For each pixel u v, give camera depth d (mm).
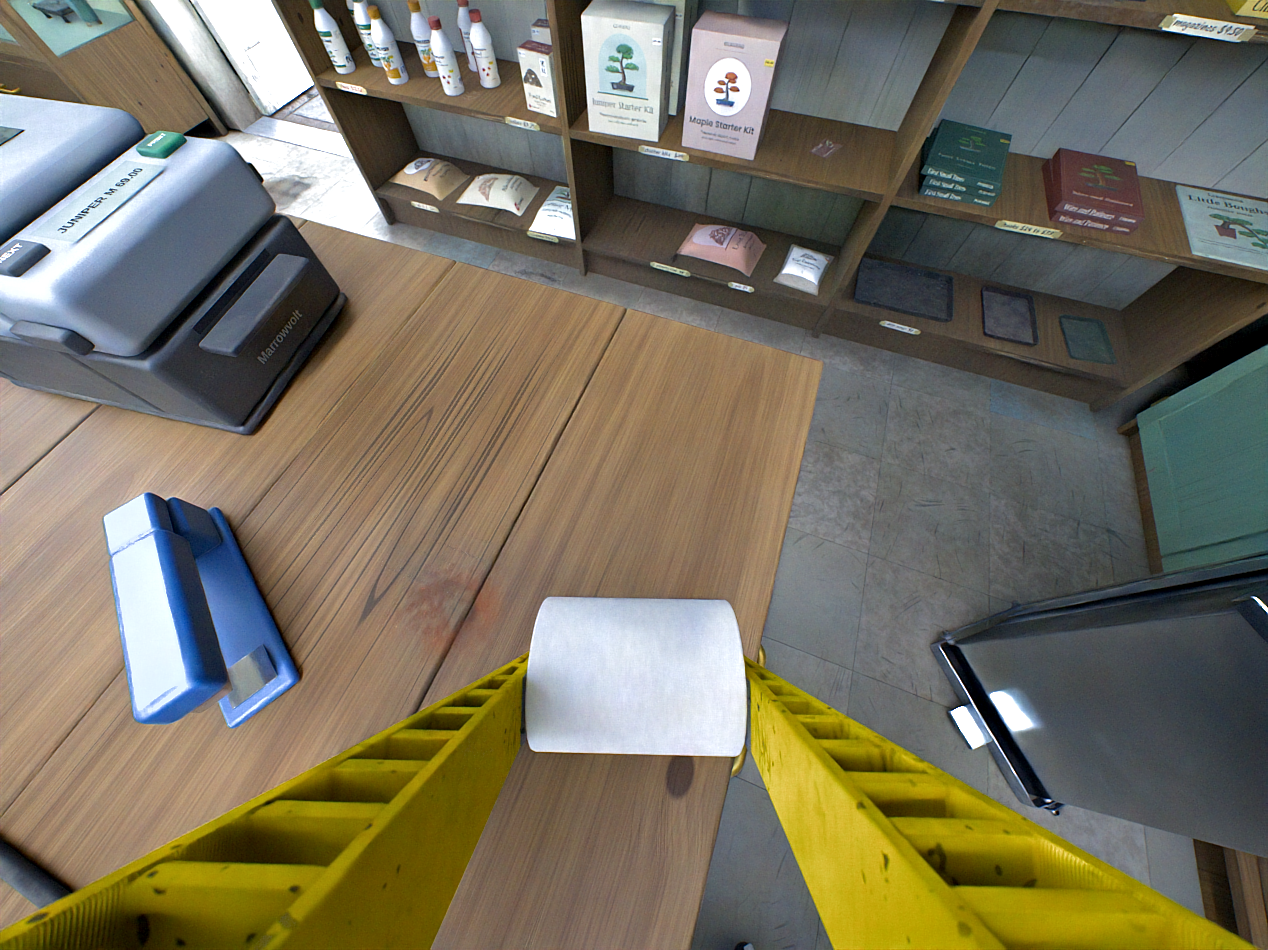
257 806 57
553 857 193
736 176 1479
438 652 231
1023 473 1293
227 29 1959
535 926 183
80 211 212
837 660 1066
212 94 2039
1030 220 1045
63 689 224
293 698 221
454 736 78
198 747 212
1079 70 1017
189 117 2012
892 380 1451
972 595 1134
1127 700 690
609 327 335
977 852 53
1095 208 995
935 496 1261
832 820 66
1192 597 676
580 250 1583
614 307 344
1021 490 1269
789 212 1516
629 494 271
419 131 1768
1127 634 665
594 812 200
